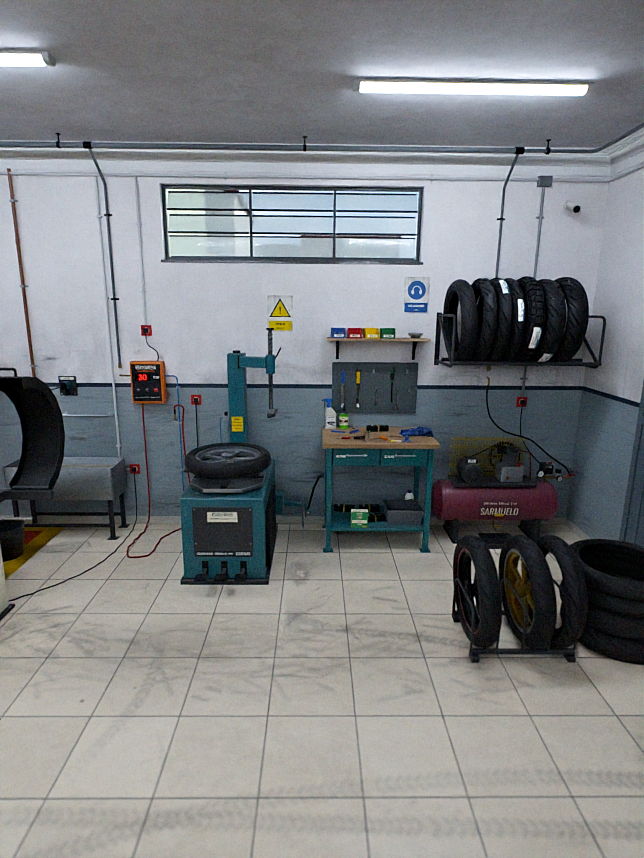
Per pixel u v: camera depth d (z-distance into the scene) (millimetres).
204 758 2152
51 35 2245
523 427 4313
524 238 3963
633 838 1841
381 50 2350
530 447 4355
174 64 2504
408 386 4203
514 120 3206
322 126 3342
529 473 4409
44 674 2633
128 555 3872
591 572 2770
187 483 4395
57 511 4441
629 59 2414
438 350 4152
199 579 3325
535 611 2608
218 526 3412
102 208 3879
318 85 2726
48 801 1959
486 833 1854
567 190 3887
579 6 1996
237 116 3179
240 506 3385
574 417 4298
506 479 4113
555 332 3495
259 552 3463
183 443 4259
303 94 2843
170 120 3258
